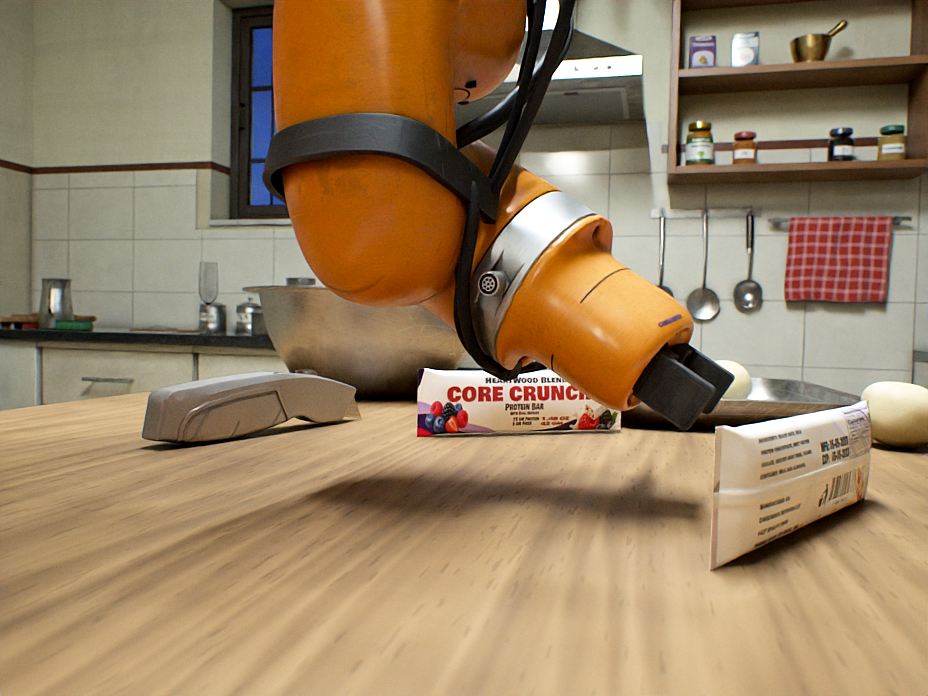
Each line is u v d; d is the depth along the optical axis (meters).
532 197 0.315
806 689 0.160
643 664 0.170
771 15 2.357
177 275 2.911
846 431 0.303
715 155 2.402
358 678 0.160
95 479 0.346
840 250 2.281
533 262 0.300
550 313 0.297
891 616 0.202
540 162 2.544
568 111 2.354
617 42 2.478
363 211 0.280
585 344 0.290
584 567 0.236
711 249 2.412
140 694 0.151
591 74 2.043
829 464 0.287
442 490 0.339
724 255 2.402
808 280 2.293
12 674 0.158
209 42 2.860
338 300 0.672
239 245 2.840
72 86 3.022
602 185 2.494
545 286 0.298
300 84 0.289
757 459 0.243
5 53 2.934
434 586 0.216
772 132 2.365
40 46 3.056
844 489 0.302
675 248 2.440
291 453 0.424
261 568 0.229
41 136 3.066
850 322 2.314
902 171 2.151
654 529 0.282
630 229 2.474
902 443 0.479
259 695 0.152
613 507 0.315
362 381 0.704
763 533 0.249
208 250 2.874
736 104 2.390
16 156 2.998
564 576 0.228
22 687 0.153
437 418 0.493
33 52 3.064
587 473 0.386
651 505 0.320
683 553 0.253
